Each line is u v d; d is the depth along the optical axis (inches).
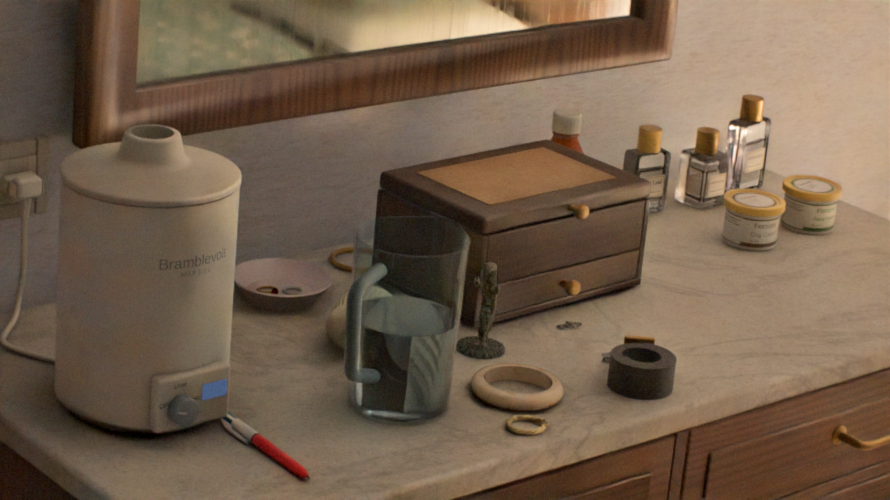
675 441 89.46
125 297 78.94
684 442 89.78
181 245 78.65
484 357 90.23
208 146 95.27
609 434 85.41
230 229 80.31
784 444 93.72
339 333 88.51
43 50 88.56
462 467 81.22
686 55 112.12
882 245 106.67
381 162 101.68
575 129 102.41
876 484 99.32
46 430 80.88
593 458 86.71
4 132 88.62
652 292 98.50
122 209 77.88
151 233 78.16
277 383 86.43
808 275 102.10
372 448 81.99
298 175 98.88
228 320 81.84
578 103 108.39
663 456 89.16
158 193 78.12
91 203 78.27
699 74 113.16
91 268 79.02
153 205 77.78
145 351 79.63
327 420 83.82
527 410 85.88
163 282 78.88
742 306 97.91
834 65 119.69
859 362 94.17
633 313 96.09
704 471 91.13
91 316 79.59
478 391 86.39
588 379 89.33
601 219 95.75
